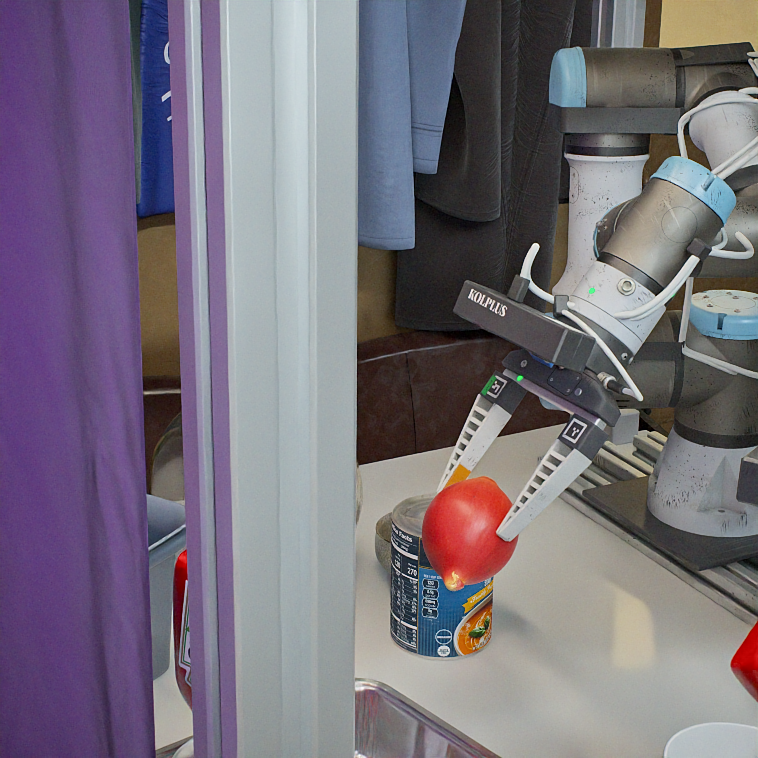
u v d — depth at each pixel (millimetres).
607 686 1323
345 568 491
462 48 2128
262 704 492
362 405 2337
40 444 588
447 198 2259
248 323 448
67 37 469
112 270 462
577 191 1443
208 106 434
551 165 2255
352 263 458
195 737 529
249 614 480
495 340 2428
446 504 1166
